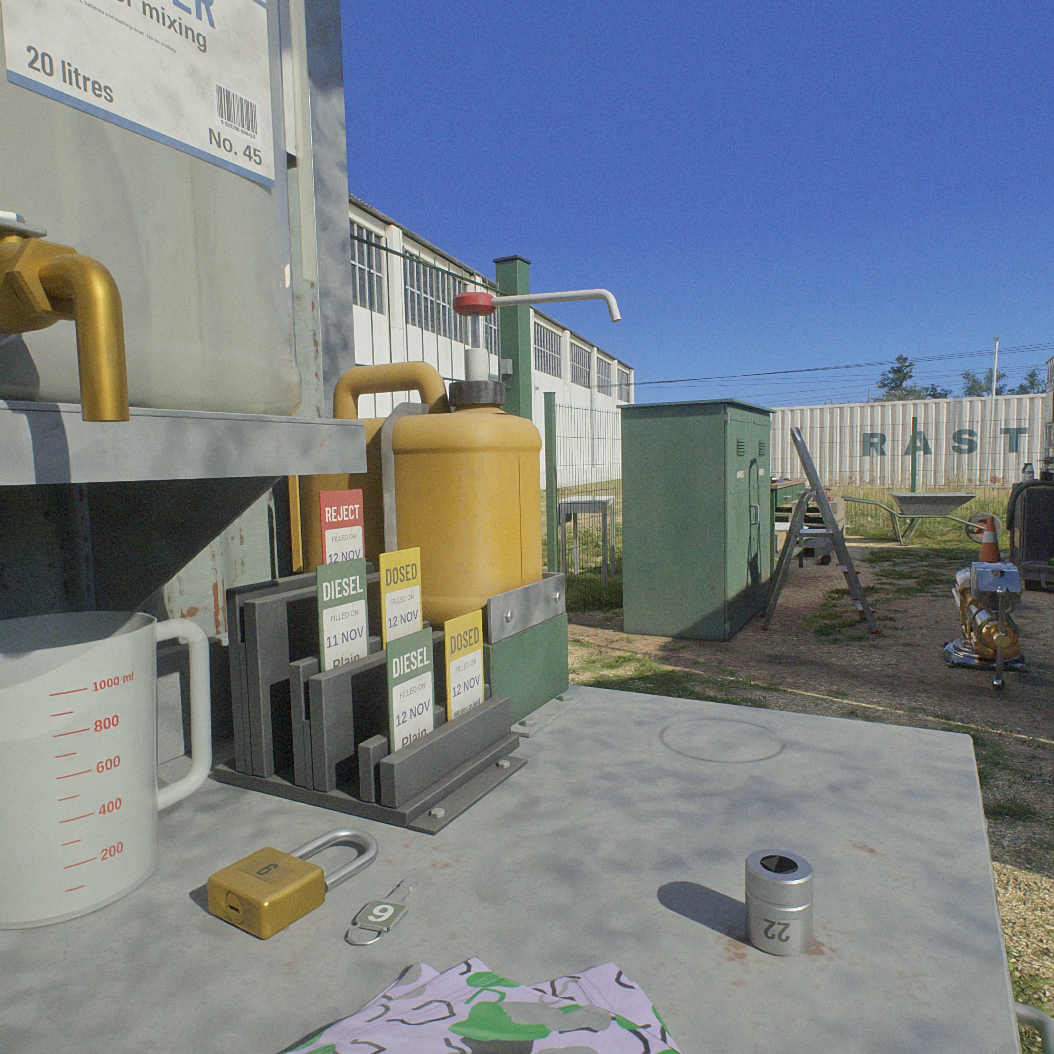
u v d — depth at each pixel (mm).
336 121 874
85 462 335
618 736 667
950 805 522
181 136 396
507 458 695
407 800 519
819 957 367
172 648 648
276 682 572
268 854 434
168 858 475
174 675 637
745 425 4900
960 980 349
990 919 394
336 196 877
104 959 378
